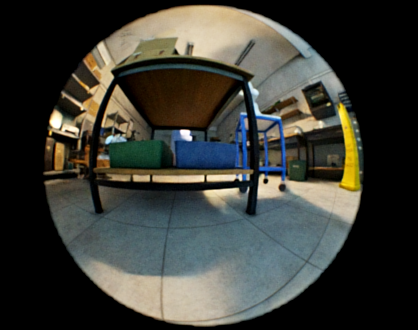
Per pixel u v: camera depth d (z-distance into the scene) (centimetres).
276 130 204.4
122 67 19.3
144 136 467.1
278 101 162.6
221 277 10.1
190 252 17.8
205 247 19.8
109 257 7.6
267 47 68.9
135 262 10.4
